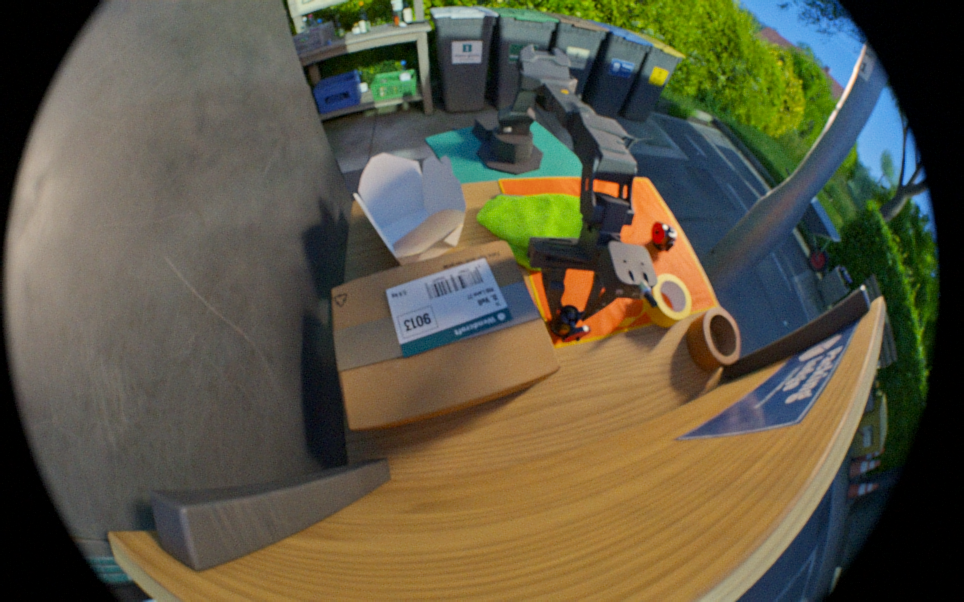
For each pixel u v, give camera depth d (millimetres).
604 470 173
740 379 284
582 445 314
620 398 341
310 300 356
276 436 214
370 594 54
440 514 150
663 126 2471
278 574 53
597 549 68
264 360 228
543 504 138
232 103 171
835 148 173
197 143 136
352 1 1982
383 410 256
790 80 1927
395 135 2114
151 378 90
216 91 142
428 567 77
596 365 364
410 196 462
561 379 356
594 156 248
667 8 1632
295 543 86
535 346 289
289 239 311
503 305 308
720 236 1676
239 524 64
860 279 978
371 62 2521
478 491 202
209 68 121
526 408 339
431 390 267
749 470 64
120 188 66
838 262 1371
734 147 2579
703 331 336
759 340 1260
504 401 344
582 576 53
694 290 420
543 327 300
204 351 148
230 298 190
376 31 1550
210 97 136
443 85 2007
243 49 159
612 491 124
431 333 293
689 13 1737
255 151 227
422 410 257
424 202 485
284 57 249
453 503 174
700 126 2694
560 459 267
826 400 56
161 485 66
